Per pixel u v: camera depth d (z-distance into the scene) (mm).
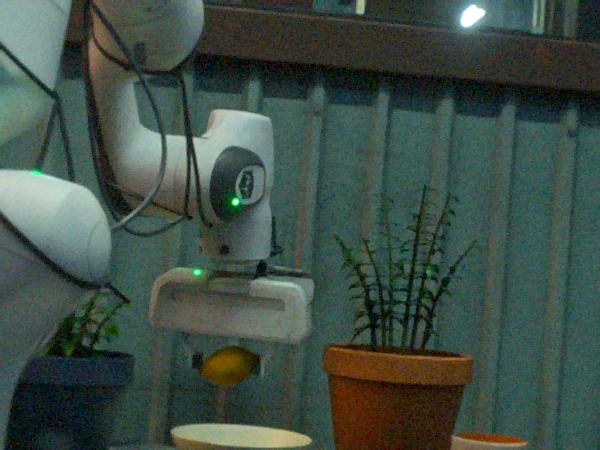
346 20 1690
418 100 1728
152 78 1688
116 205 1433
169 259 1672
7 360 907
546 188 1745
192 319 1523
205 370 1538
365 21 1694
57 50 984
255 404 1692
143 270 1680
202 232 1495
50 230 875
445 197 1717
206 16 1668
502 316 1728
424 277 1459
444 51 1703
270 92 1705
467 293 1728
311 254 1694
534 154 1744
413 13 4384
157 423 1665
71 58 1677
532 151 1744
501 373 1731
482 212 1734
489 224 1734
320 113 1700
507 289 1735
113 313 1447
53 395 1338
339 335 1707
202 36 1667
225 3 1727
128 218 1049
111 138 1381
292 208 1704
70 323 1362
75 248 884
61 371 1331
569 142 1738
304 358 1691
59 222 879
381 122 1709
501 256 1723
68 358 1333
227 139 1415
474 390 1726
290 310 1497
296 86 1709
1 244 874
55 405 1340
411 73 1697
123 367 1376
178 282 1511
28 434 1349
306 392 1700
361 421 1418
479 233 1732
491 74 1709
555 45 1720
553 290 1733
